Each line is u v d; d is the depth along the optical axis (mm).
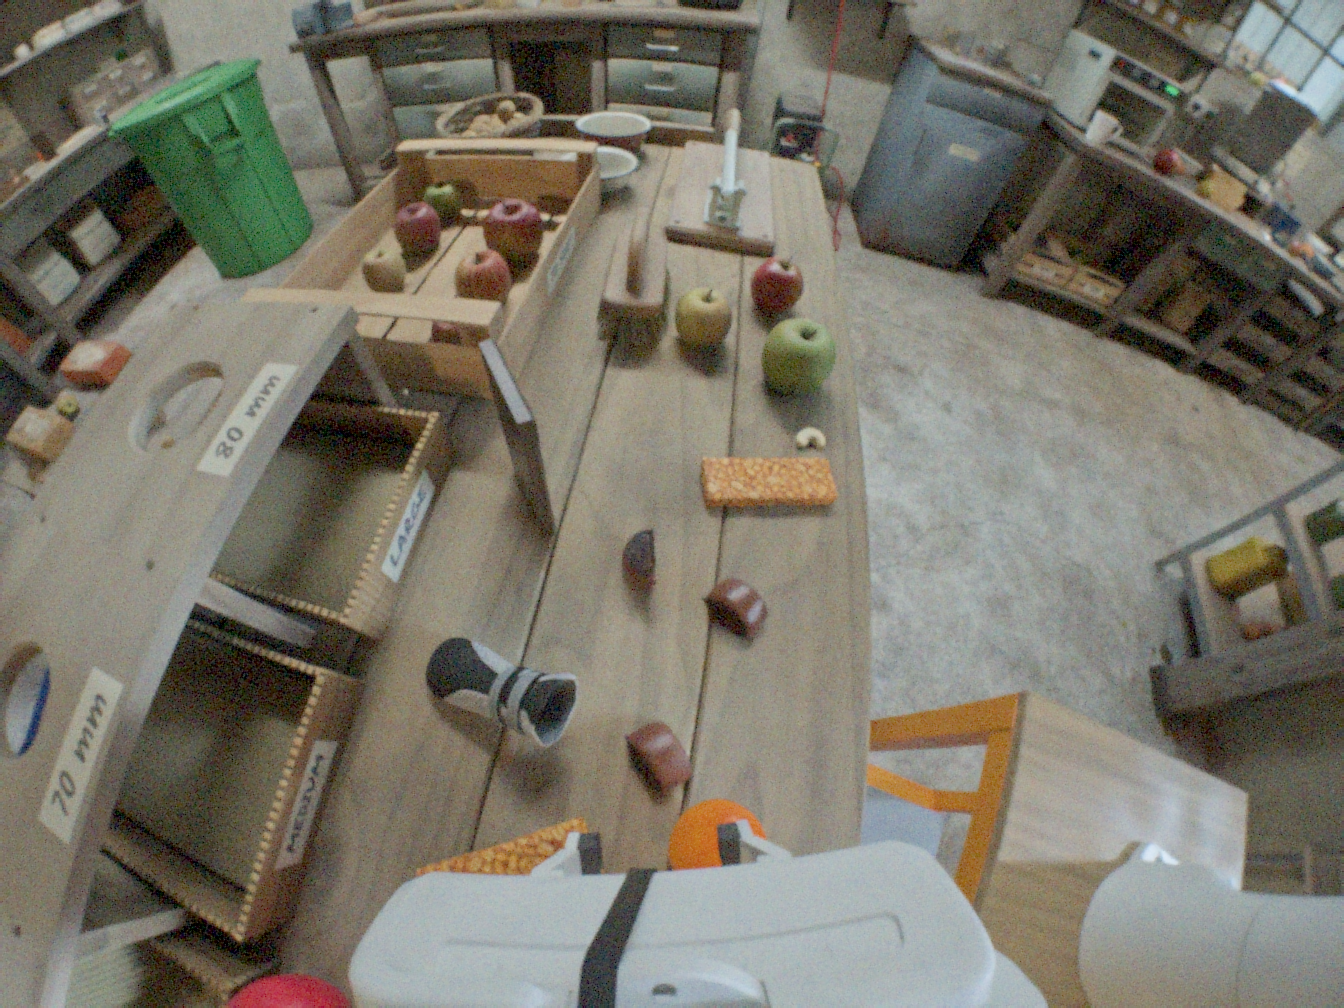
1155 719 938
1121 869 263
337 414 401
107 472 251
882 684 1063
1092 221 1680
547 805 297
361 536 373
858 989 85
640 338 497
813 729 314
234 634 352
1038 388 1528
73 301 1668
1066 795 306
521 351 451
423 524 388
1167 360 1669
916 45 1299
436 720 323
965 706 438
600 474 417
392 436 415
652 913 131
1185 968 155
